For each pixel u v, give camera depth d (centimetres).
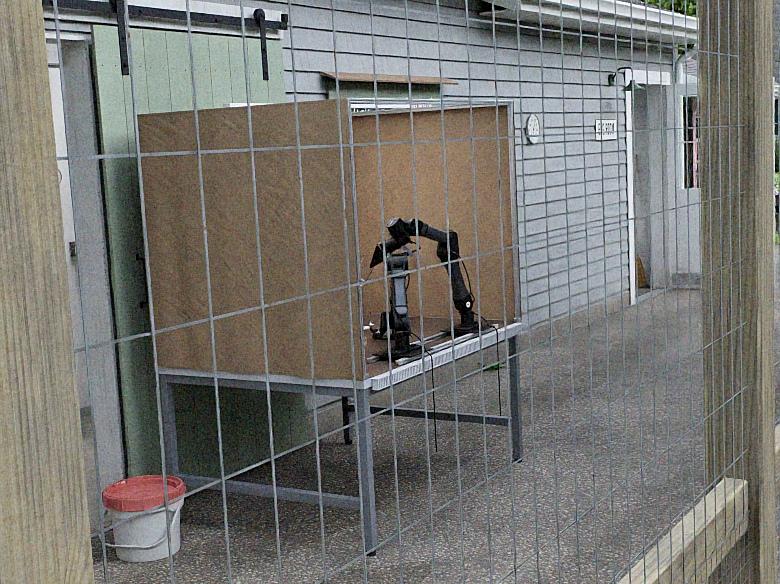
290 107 428.6
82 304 59.4
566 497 500.7
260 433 573.2
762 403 176.0
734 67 170.7
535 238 871.0
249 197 445.5
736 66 170.5
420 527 471.5
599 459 556.7
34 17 54.1
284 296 442.9
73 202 58.8
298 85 606.5
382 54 676.2
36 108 54.3
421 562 431.9
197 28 534.1
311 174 428.4
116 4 482.0
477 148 551.9
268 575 427.4
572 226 933.2
